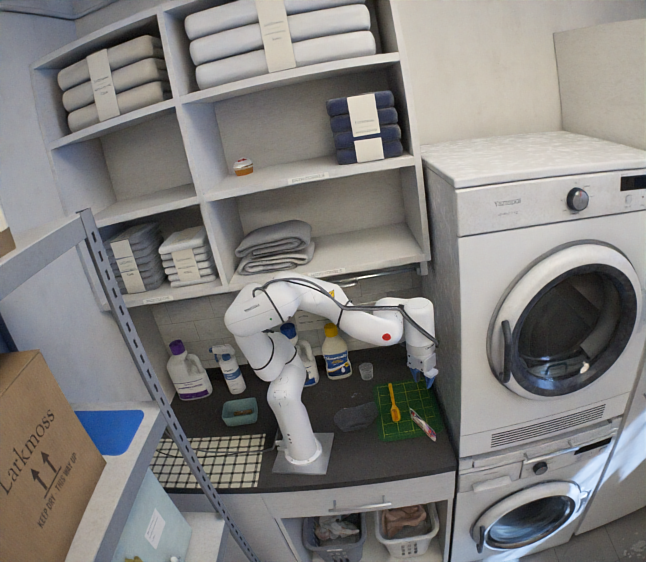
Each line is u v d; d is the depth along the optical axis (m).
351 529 1.550
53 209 1.065
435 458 1.152
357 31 0.955
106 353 1.248
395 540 1.408
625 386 1.019
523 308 0.855
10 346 0.800
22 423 0.475
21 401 0.486
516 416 1.050
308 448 1.211
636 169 0.761
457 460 1.152
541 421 1.065
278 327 1.636
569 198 0.779
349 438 1.303
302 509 1.227
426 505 1.649
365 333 0.929
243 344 1.058
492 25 1.163
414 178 1.104
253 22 0.945
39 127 0.999
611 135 0.996
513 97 1.263
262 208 1.429
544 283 0.830
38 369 0.544
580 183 0.777
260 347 1.067
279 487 1.156
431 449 1.189
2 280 0.432
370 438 1.286
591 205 0.796
